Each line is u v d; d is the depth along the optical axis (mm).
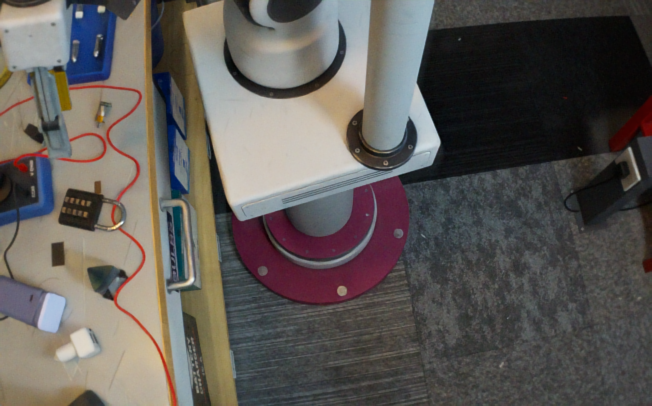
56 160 766
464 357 1494
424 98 1730
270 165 728
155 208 757
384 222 1567
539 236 1588
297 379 1491
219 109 754
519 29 1801
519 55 1770
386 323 1530
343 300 1510
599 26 1804
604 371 1461
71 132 778
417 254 1585
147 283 709
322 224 1357
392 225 1564
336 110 748
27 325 695
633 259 1556
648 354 1467
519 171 1650
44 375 674
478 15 1820
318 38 675
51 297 661
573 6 1830
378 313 1539
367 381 1484
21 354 683
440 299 1545
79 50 816
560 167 1650
